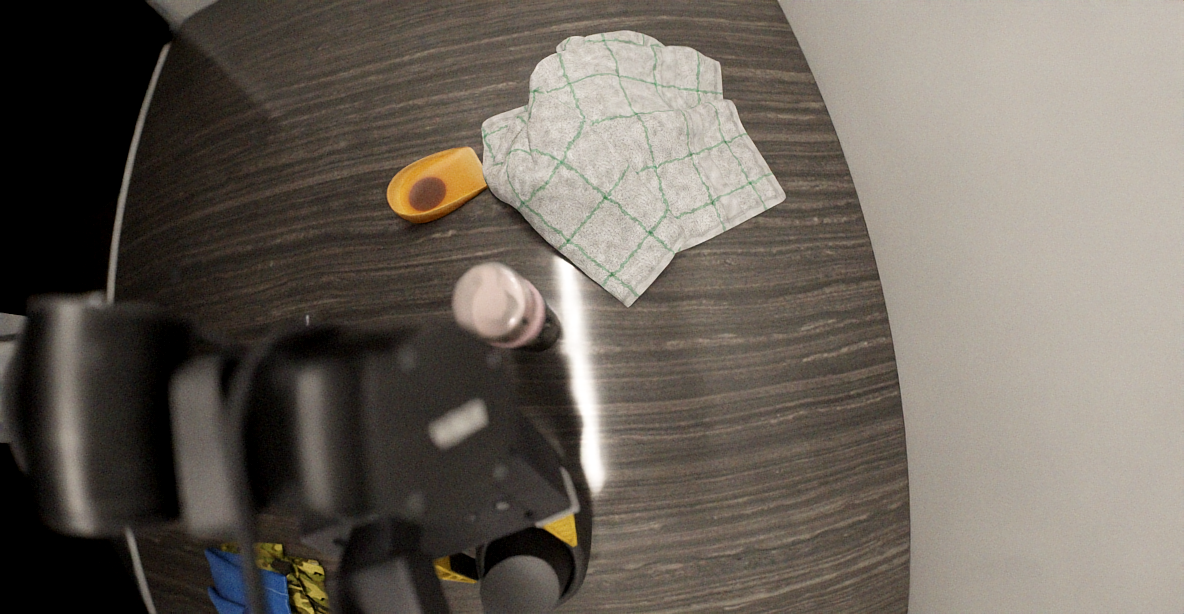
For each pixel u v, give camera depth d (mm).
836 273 395
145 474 62
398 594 111
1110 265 138
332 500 72
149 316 70
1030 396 207
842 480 360
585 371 380
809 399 374
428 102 429
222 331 385
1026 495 201
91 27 576
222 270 397
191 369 81
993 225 234
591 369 380
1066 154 157
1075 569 140
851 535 349
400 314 389
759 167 409
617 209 362
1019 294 216
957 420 288
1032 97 172
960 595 253
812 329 385
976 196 246
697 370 380
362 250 400
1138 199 112
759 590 341
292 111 432
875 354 381
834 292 392
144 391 66
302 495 70
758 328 386
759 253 398
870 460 362
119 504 53
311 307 390
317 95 435
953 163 263
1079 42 122
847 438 367
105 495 50
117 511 52
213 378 82
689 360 381
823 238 401
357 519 138
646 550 351
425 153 417
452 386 110
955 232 276
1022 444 212
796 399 374
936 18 231
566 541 241
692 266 396
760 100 428
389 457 85
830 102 417
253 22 468
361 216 406
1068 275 171
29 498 1043
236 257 400
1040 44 151
